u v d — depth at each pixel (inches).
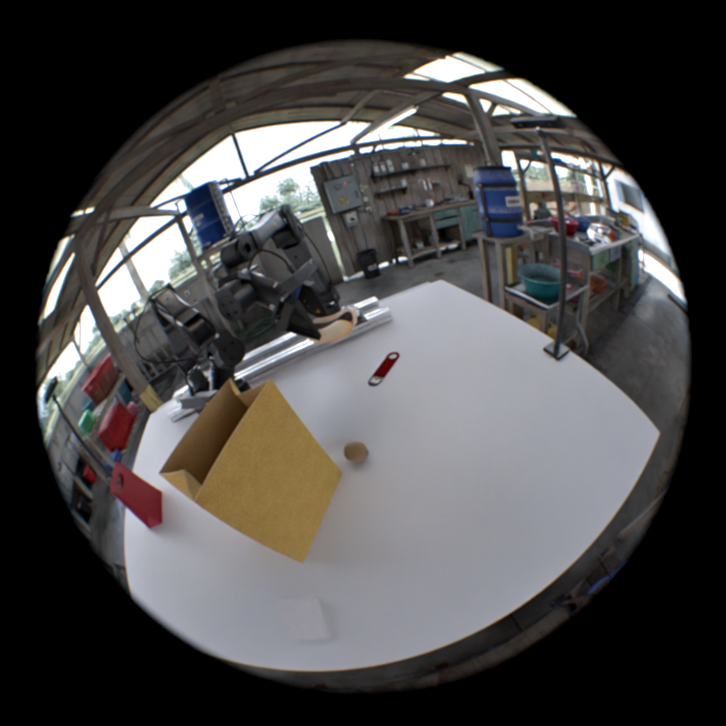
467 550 13.03
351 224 149.71
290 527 14.54
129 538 16.69
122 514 59.80
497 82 37.93
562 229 15.51
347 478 20.16
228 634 9.02
